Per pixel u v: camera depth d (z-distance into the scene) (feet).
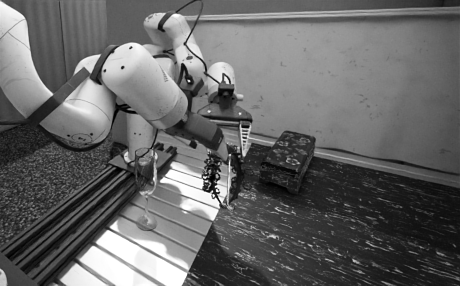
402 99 3.049
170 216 2.440
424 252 1.988
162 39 3.468
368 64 3.175
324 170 3.056
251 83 3.989
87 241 2.154
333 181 2.853
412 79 2.975
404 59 2.957
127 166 3.072
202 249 2.081
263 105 3.935
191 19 4.155
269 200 2.599
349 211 2.420
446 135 2.914
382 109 3.152
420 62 2.915
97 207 2.542
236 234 2.211
